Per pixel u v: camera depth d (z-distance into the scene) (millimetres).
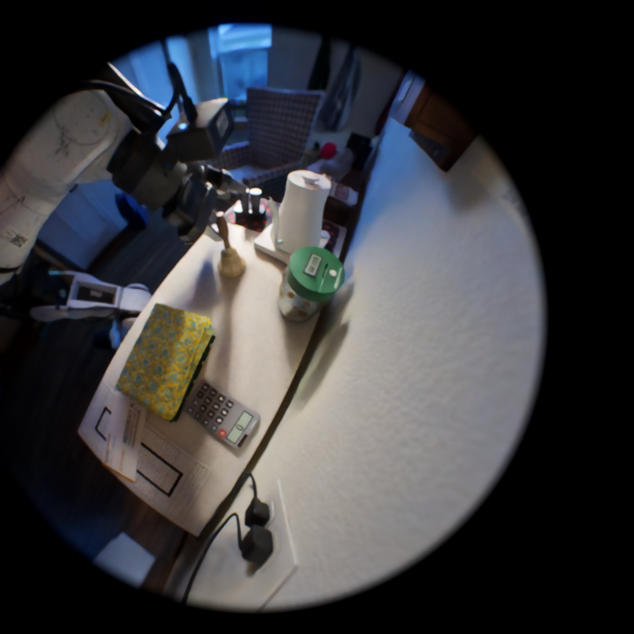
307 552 57
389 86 558
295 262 228
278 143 865
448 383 54
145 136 105
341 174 517
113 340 757
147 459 246
